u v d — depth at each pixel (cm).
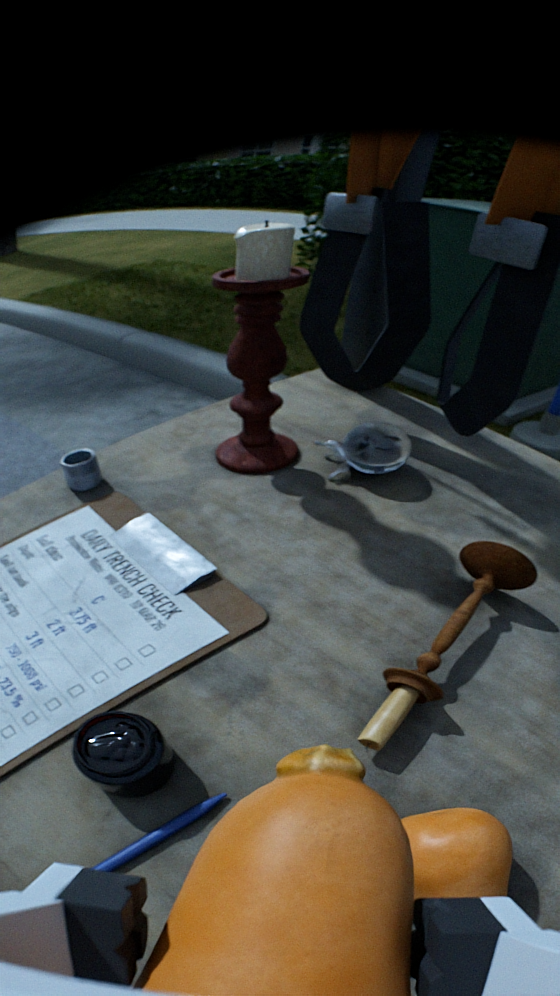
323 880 7.7
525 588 48.0
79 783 33.7
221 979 6.6
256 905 7.3
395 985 7.5
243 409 46.6
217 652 40.7
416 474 54.9
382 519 50.5
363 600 45.0
